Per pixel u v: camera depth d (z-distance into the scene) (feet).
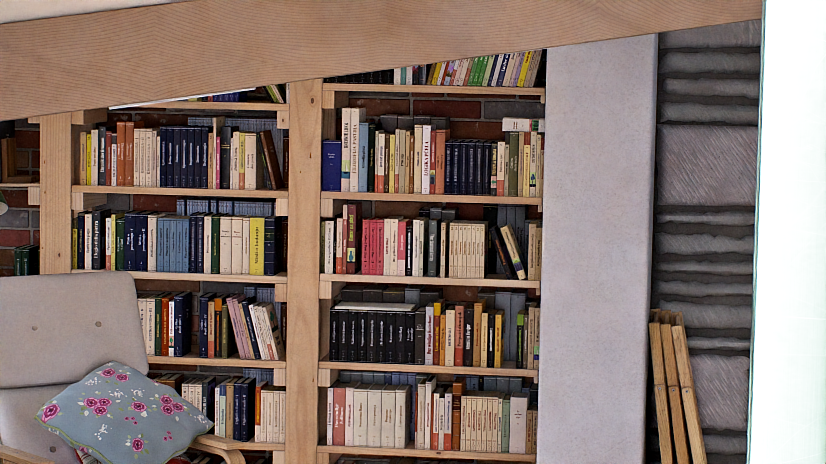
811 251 3.260
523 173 23.621
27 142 25.421
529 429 23.877
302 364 24.116
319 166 23.877
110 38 11.252
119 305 22.043
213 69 11.427
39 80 11.167
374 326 23.999
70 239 24.349
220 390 24.334
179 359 24.313
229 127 24.043
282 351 24.527
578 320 21.054
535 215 24.673
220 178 24.117
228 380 24.622
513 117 23.984
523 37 11.915
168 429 20.928
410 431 24.596
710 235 23.671
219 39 11.421
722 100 23.527
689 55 23.485
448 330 23.888
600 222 20.935
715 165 23.516
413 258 23.873
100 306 21.929
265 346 24.222
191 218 24.181
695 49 23.515
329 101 23.802
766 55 3.245
